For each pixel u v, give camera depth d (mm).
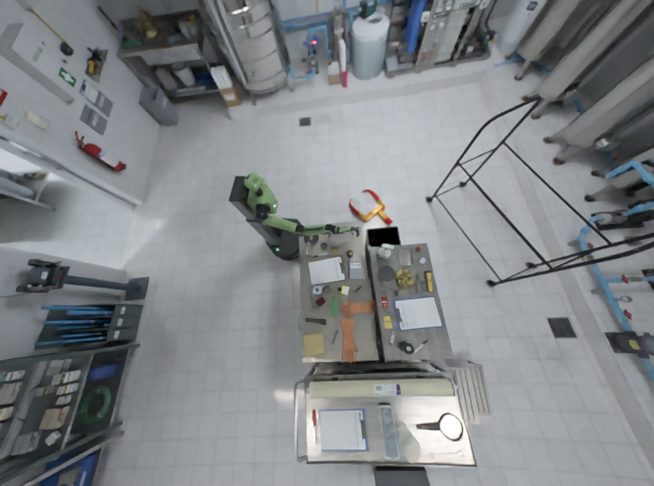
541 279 2450
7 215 3636
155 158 3708
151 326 2785
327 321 1821
